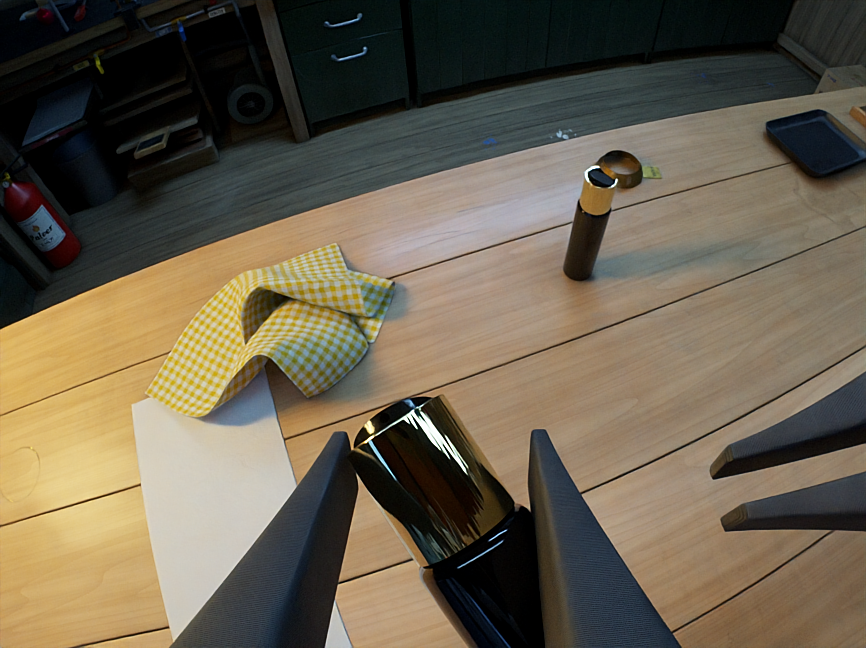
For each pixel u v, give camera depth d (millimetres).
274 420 451
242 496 414
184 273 551
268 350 414
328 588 99
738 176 597
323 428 445
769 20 2239
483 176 605
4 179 1429
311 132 2068
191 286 540
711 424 426
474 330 492
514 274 525
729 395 440
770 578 350
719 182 589
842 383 436
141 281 549
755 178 593
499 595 102
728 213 560
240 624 73
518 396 453
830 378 440
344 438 122
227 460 431
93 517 403
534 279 520
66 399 470
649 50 2231
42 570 373
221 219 1854
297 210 1849
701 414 432
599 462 416
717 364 457
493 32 1927
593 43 2113
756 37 2325
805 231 543
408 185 602
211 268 552
